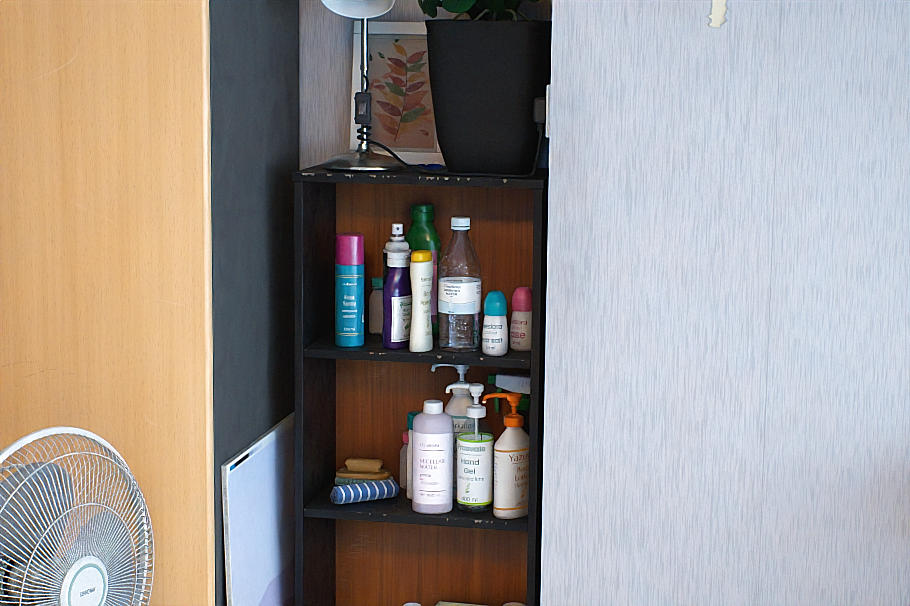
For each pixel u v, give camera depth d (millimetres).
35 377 2920
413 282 3084
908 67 2772
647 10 2836
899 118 2786
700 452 2926
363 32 3104
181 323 2857
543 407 3110
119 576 2815
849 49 2785
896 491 2874
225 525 2947
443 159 3220
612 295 2915
